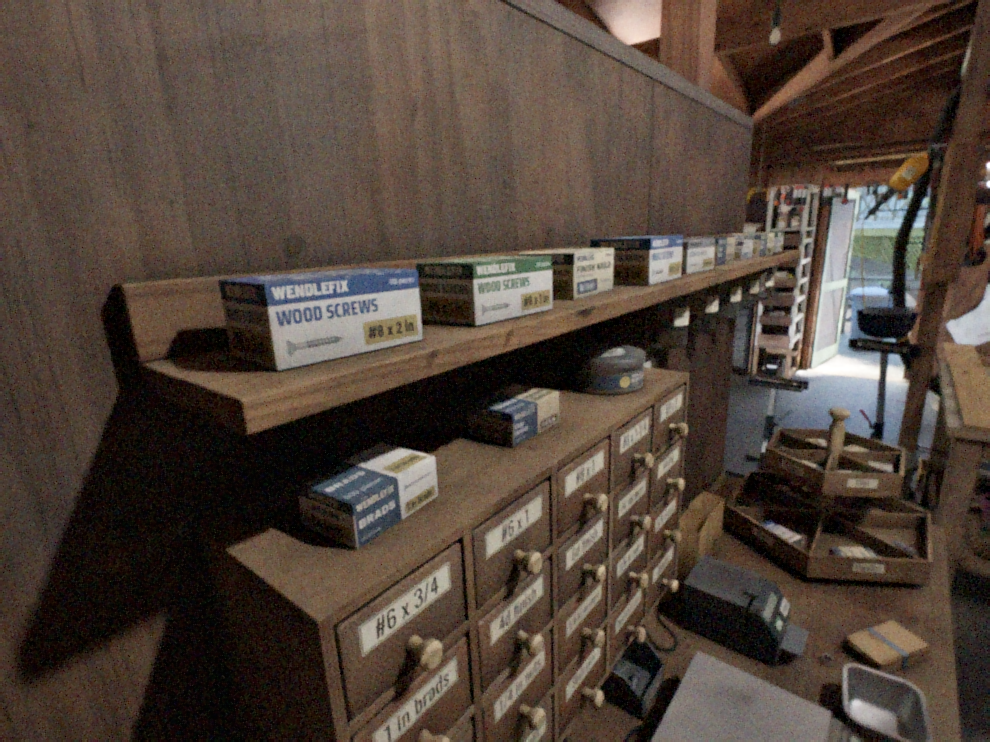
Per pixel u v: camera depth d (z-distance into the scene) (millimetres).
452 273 408
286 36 383
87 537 328
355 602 298
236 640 377
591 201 768
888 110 5020
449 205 539
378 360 305
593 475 526
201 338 348
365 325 322
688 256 781
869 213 2933
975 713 1762
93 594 335
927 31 3498
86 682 339
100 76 302
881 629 950
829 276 5829
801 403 4856
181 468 367
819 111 4863
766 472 1471
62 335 304
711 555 1221
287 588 305
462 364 357
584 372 644
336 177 431
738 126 1286
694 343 1247
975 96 2520
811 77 3640
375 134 456
